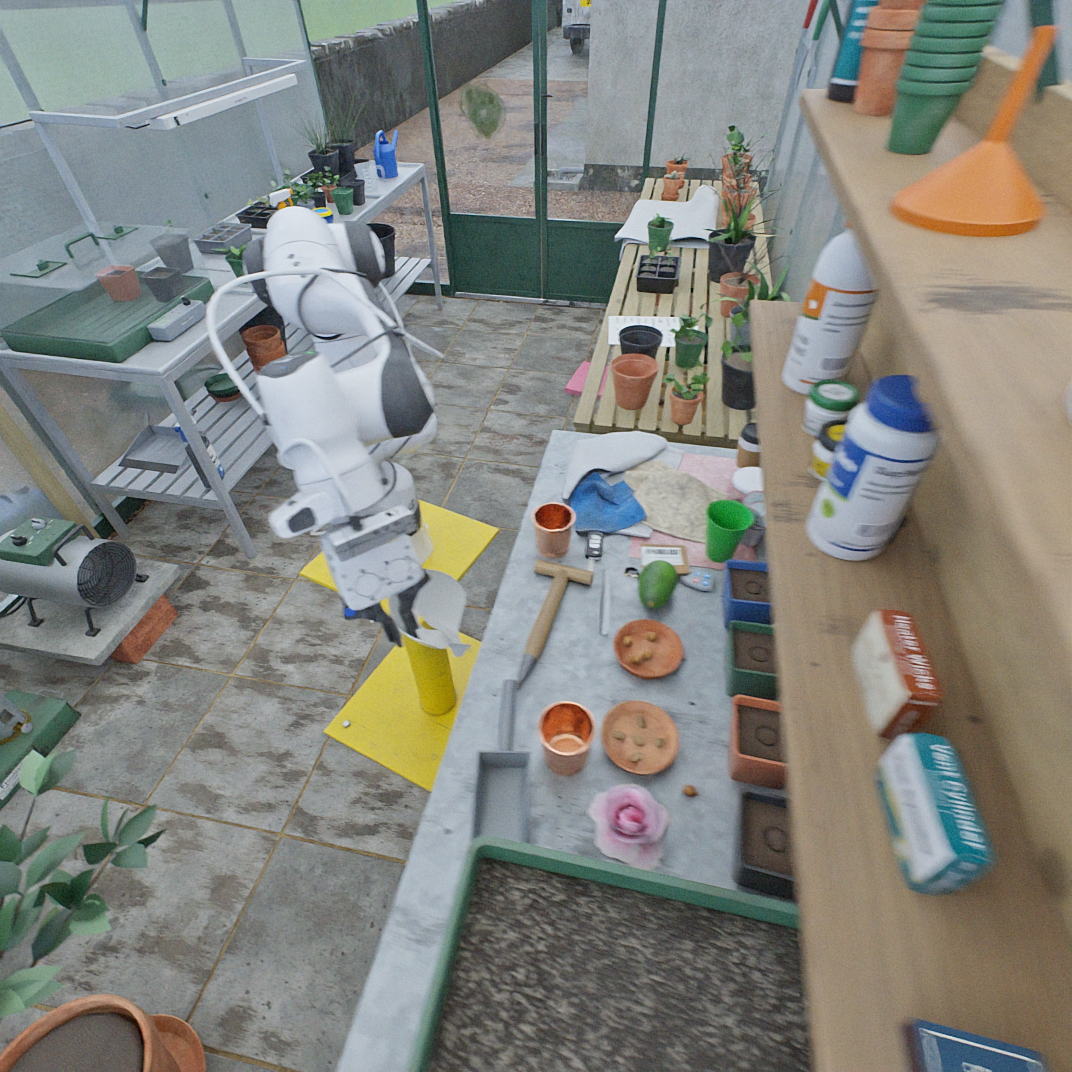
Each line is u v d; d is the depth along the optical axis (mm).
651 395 1757
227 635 2144
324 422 658
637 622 1046
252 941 1496
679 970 647
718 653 1025
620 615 1084
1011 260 460
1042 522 260
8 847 945
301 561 2396
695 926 678
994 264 456
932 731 537
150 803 1734
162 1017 1368
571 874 714
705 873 786
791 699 559
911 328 394
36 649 1912
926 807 429
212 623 2183
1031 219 494
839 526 657
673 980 642
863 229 527
